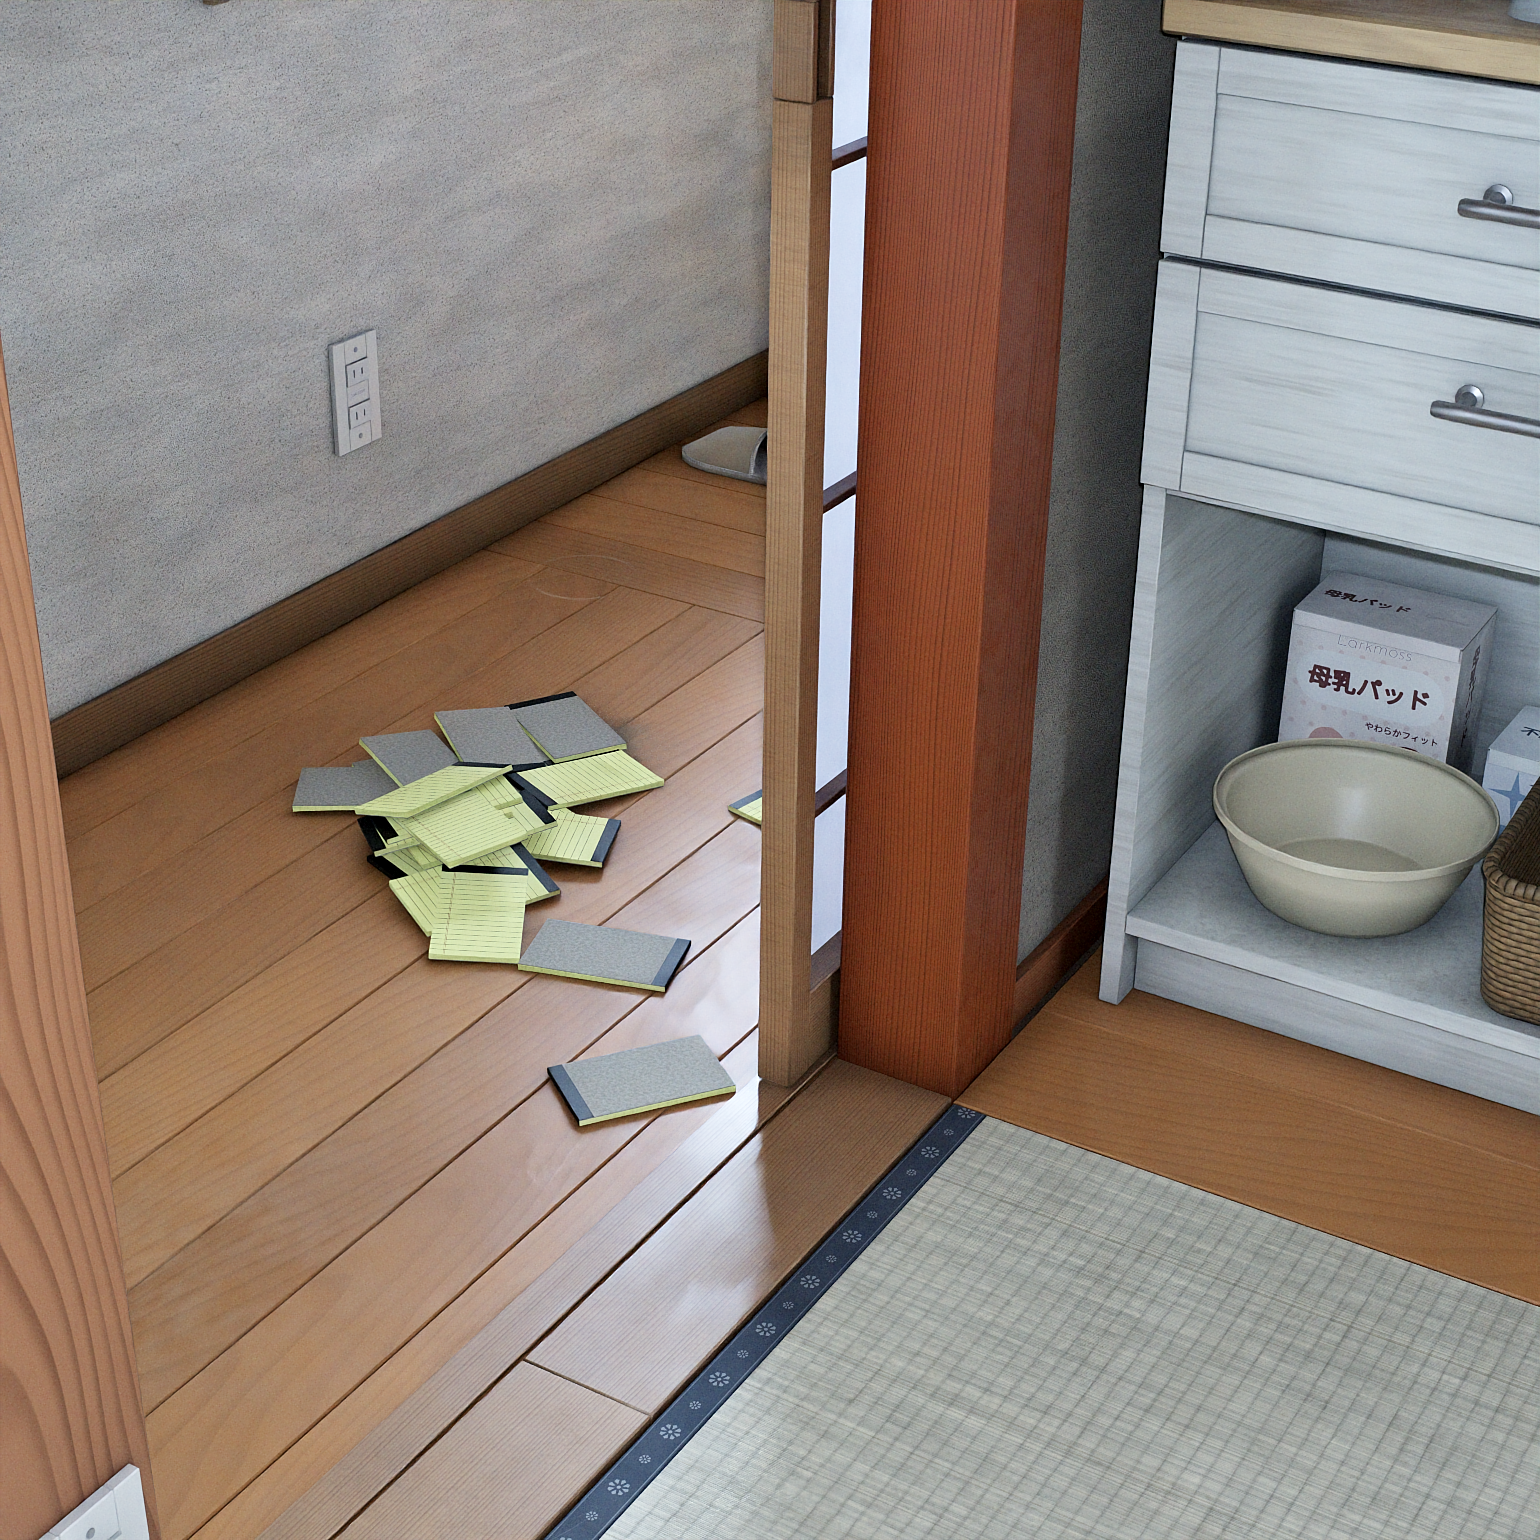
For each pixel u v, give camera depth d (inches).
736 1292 69.55
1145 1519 62.32
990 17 63.00
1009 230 65.48
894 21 64.42
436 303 108.25
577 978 83.79
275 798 94.43
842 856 79.69
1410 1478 63.64
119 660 96.91
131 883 88.81
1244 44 70.74
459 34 104.85
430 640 106.83
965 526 69.40
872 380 69.09
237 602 102.04
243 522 101.10
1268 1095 78.36
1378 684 85.55
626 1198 73.16
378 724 99.90
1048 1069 79.48
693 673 104.33
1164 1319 69.01
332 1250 71.12
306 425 102.92
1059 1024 81.73
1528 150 64.28
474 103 106.93
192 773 96.09
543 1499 62.45
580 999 82.67
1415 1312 69.34
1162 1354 67.74
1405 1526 62.15
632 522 118.57
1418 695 84.93
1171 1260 71.26
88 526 93.59
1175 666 79.07
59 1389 44.11
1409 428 68.98
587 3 112.01
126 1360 45.56
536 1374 66.49
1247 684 85.99
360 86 100.35
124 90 89.44
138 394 94.08
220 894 88.23
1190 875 83.35
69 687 94.91
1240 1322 68.93
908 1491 63.10
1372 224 67.23
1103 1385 66.64
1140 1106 77.77
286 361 100.83
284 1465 63.54
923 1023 77.29
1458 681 84.03
